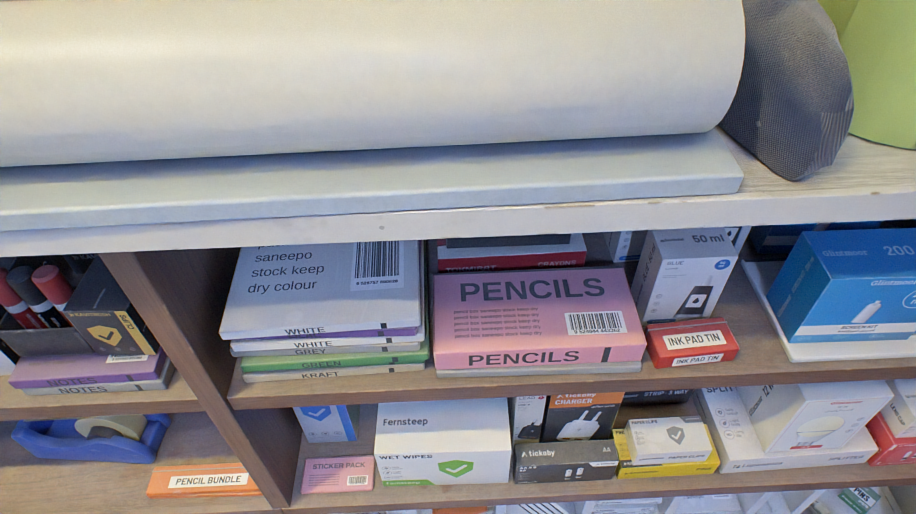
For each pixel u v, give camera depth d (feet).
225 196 0.821
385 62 0.730
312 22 0.727
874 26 0.858
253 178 0.848
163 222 0.837
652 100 0.772
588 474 1.824
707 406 1.935
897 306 1.306
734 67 0.752
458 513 3.010
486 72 0.739
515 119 0.784
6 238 0.855
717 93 0.771
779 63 0.821
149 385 1.346
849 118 0.809
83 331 1.282
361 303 1.271
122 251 0.884
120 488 1.870
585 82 0.751
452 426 1.744
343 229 0.870
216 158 0.883
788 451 1.813
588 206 0.858
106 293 1.263
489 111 0.770
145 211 0.819
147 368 1.323
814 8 0.841
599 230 0.895
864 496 3.715
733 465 1.828
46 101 0.728
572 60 0.739
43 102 0.729
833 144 0.828
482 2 0.740
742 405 1.927
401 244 1.394
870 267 1.252
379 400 1.385
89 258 1.582
